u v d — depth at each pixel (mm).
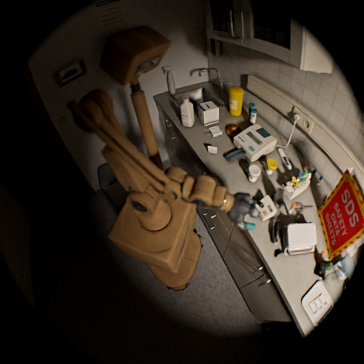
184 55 1367
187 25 1141
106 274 1480
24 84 2005
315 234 557
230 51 1105
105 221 1853
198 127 1150
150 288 1380
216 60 1345
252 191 806
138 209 651
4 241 1014
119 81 445
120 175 577
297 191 707
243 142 927
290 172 839
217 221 1174
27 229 1552
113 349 983
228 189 832
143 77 1392
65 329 1052
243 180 852
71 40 851
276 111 992
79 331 1068
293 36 332
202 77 1603
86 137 1552
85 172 1817
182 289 1252
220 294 1277
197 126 1158
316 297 434
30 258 1377
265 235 667
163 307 1261
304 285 491
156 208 690
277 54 452
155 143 740
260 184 823
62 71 955
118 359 912
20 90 2022
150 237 765
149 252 723
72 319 1147
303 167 845
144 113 617
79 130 1465
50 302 1235
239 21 505
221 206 548
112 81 1298
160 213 702
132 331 1120
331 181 719
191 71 1515
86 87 1222
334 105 530
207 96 1550
